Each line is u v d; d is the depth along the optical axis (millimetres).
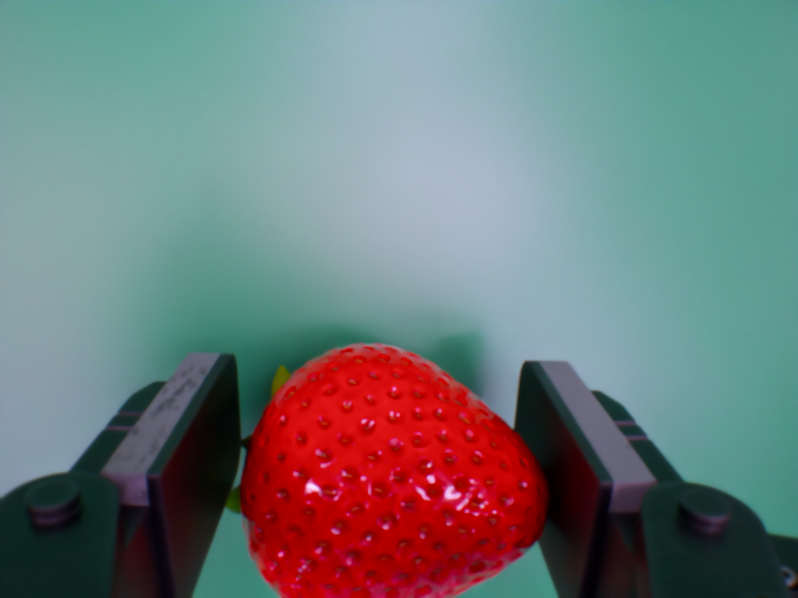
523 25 110
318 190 108
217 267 107
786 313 129
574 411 79
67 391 105
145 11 99
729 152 121
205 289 107
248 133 105
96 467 69
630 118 116
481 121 111
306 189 108
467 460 75
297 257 109
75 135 100
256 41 103
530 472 77
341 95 106
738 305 127
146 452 66
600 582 65
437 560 73
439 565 74
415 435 76
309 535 73
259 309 109
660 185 119
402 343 115
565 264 118
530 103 112
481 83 110
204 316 108
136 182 103
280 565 77
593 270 119
